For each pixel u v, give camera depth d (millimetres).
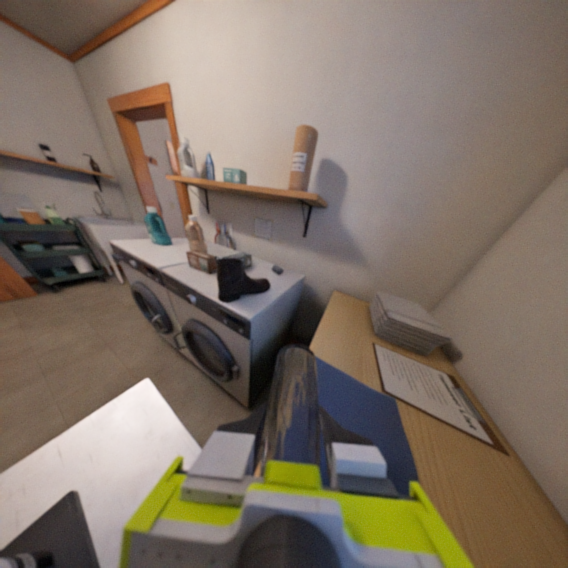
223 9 745
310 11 615
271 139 880
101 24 1077
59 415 821
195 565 67
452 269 727
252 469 108
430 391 458
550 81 448
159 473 263
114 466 261
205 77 918
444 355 634
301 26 643
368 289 964
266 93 801
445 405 426
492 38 463
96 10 994
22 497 222
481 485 292
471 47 485
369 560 65
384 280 896
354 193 793
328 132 743
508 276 528
